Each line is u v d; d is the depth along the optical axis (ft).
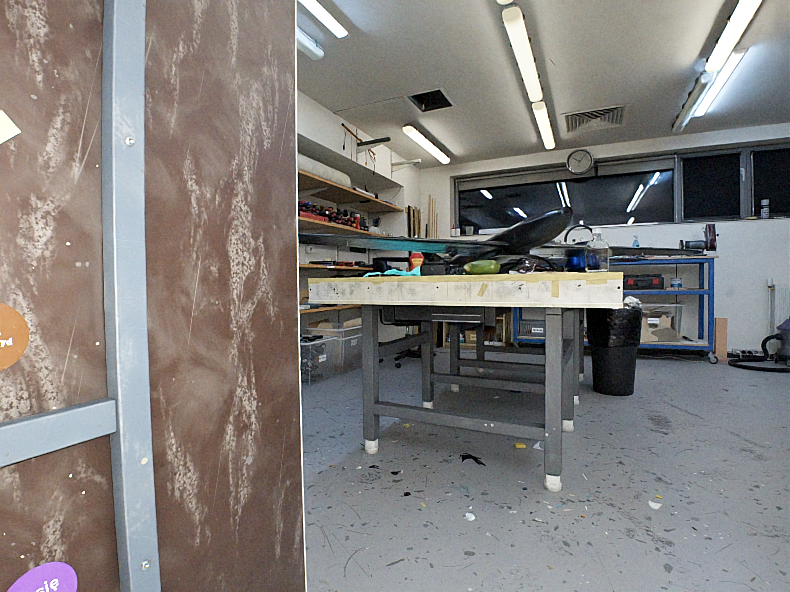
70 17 1.084
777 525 4.106
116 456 1.177
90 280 1.149
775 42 8.167
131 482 1.187
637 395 9.205
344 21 7.720
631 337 9.007
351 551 3.961
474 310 5.187
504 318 15.284
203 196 1.503
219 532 1.557
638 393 9.366
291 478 1.949
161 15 1.333
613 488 5.072
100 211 1.173
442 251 6.029
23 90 0.992
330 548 4.009
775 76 9.597
